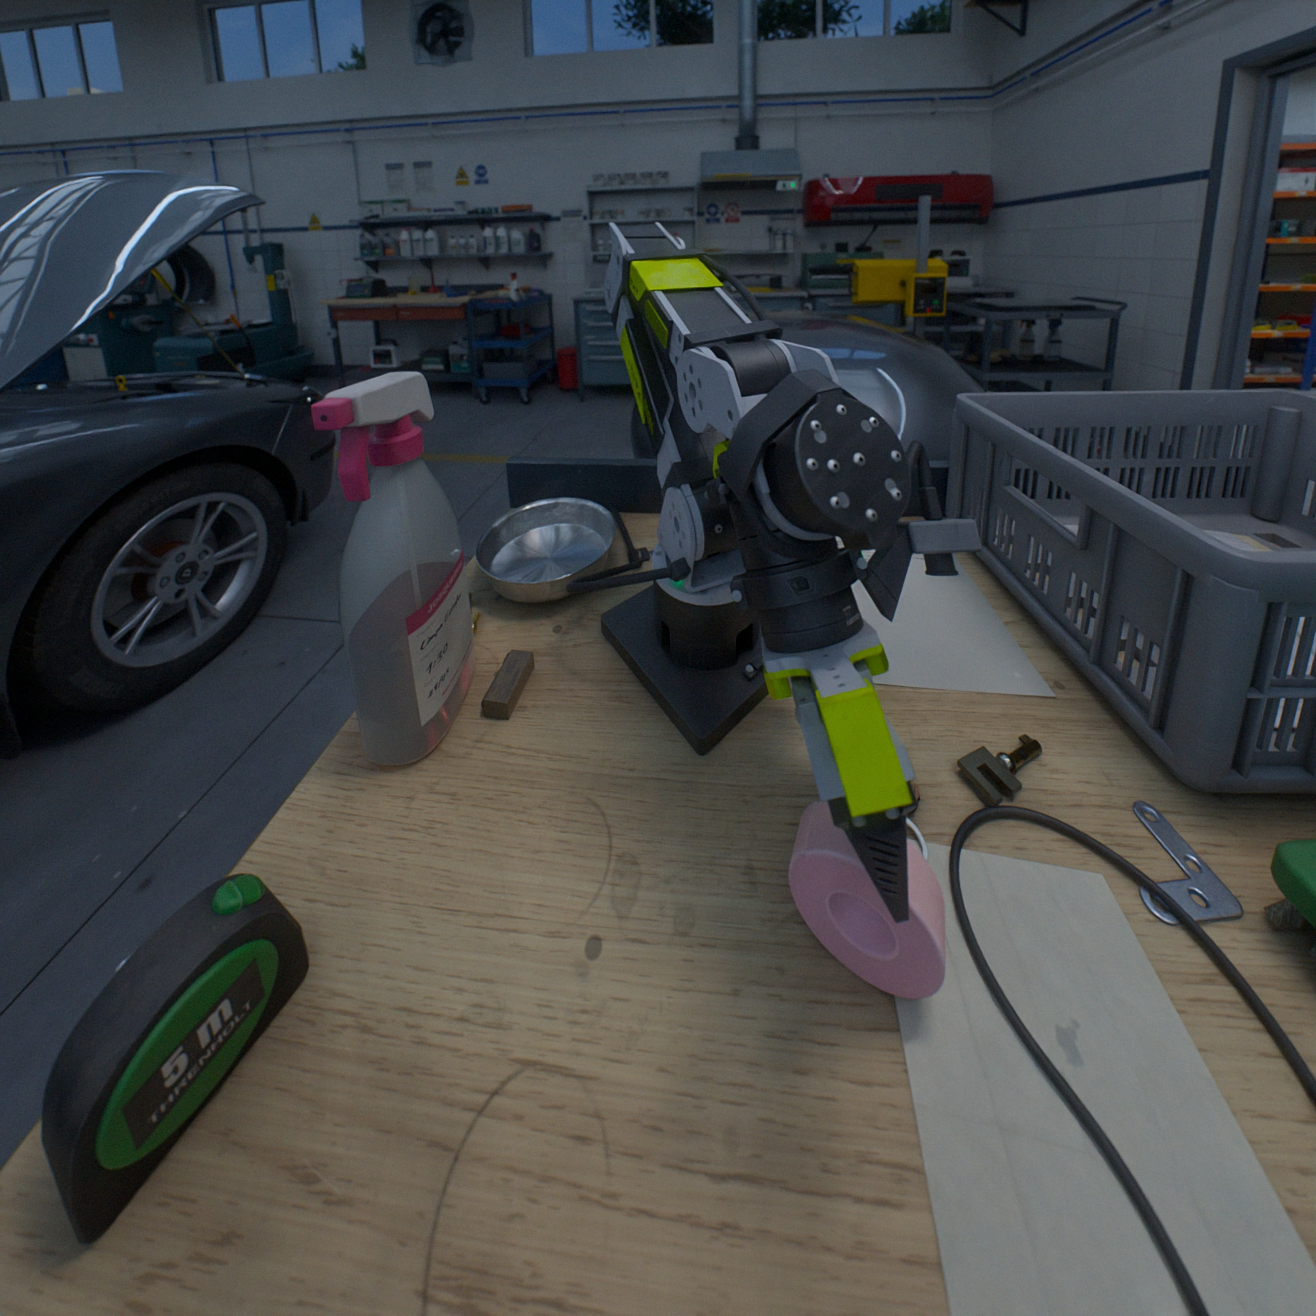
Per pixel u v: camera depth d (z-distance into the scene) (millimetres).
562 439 3032
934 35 3767
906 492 204
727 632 346
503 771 293
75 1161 140
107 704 1111
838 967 206
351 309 3907
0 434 970
